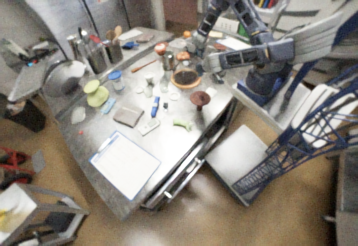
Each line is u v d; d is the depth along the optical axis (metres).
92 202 1.353
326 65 1.843
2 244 0.647
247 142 1.392
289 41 0.317
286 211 1.112
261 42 0.454
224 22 1.373
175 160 0.670
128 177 0.637
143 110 0.814
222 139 1.638
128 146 0.722
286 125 0.541
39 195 1.393
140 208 0.773
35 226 0.994
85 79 1.013
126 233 1.176
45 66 1.287
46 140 1.851
